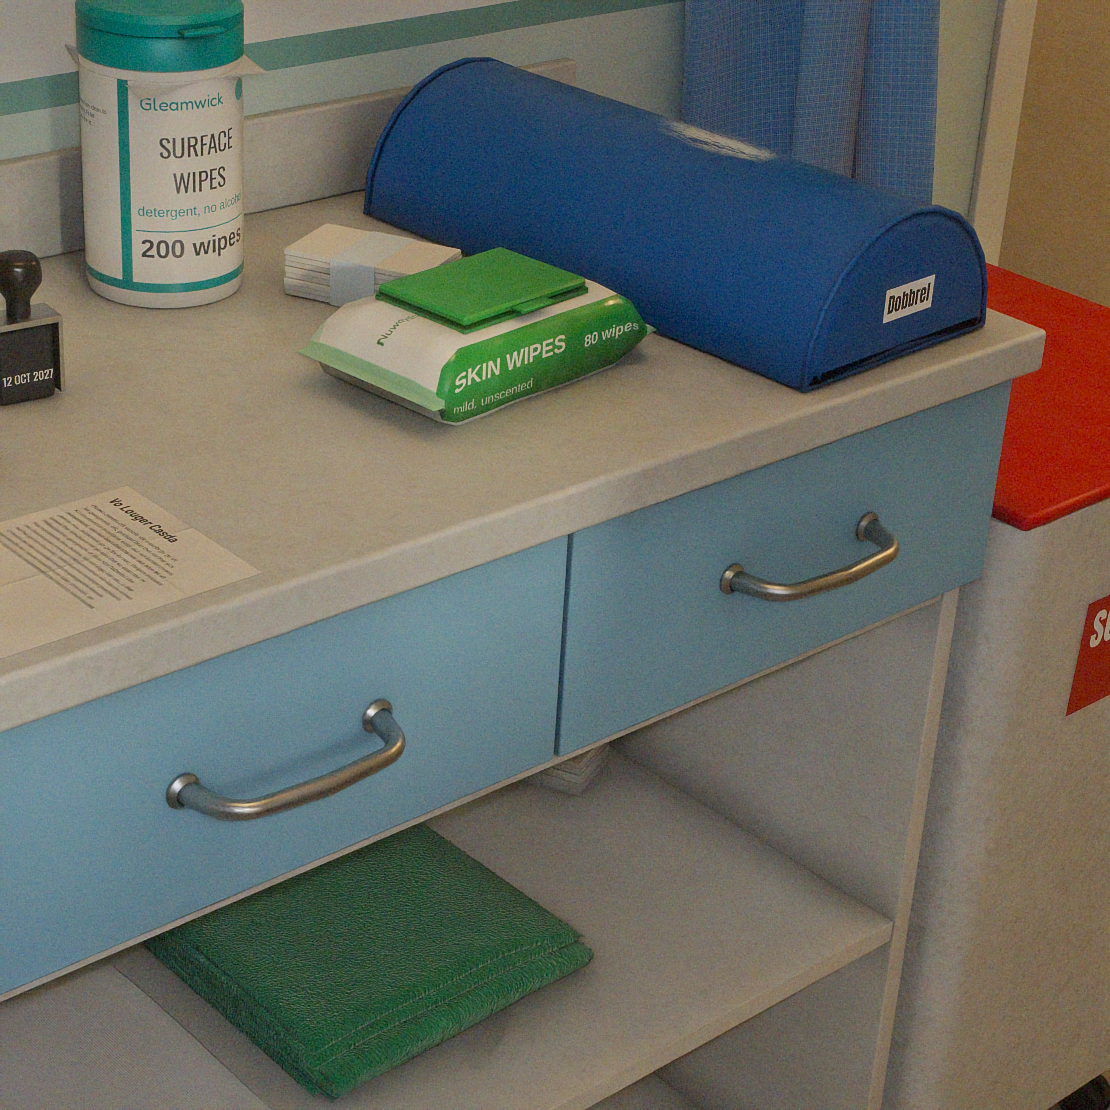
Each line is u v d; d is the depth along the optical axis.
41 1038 1.626
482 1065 1.640
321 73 1.711
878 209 1.471
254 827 1.275
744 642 1.515
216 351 1.464
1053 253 3.376
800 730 1.842
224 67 1.473
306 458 1.331
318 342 1.415
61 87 1.570
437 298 1.401
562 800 1.948
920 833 1.794
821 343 1.446
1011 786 1.806
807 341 1.445
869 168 1.933
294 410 1.390
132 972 1.712
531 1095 1.615
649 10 1.911
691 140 1.577
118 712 1.179
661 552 1.423
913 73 1.889
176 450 1.331
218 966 1.659
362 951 1.680
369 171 1.695
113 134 1.473
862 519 1.549
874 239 1.446
